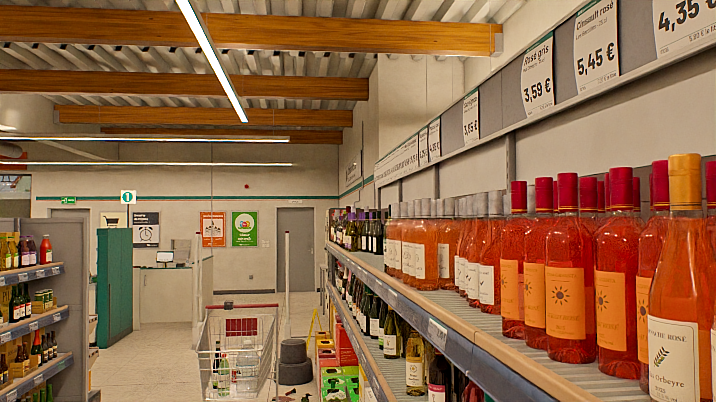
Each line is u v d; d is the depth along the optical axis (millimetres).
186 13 3146
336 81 7396
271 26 5163
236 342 7415
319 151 12775
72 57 6434
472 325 1042
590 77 1601
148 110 9151
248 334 4240
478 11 5133
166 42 5073
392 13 5156
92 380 5671
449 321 1147
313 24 5214
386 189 5636
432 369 1647
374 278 2236
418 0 4941
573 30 1718
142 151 12274
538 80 1923
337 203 12788
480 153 2748
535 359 835
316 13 5340
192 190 12383
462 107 2870
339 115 9554
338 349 4478
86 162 10846
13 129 7745
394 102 6597
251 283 12479
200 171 12419
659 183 671
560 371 771
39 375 3913
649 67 1337
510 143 2303
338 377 4086
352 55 6759
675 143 1333
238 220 12476
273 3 5133
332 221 5981
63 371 4523
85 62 6707
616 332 733
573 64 1719
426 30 5353
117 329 7530
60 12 4928
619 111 1564
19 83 6887
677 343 552
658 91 1395
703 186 1237
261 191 12576
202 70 7366
